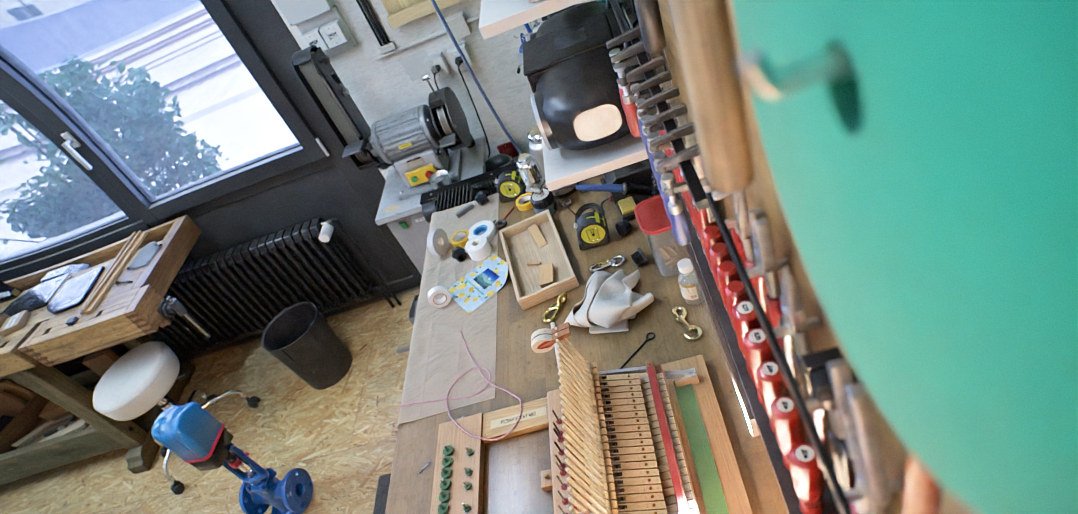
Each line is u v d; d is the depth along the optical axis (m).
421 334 1.517
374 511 2.283
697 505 0.959
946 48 0.100
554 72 1.077
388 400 2.676
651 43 0.703
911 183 0.129
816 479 0.518
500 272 1.580
